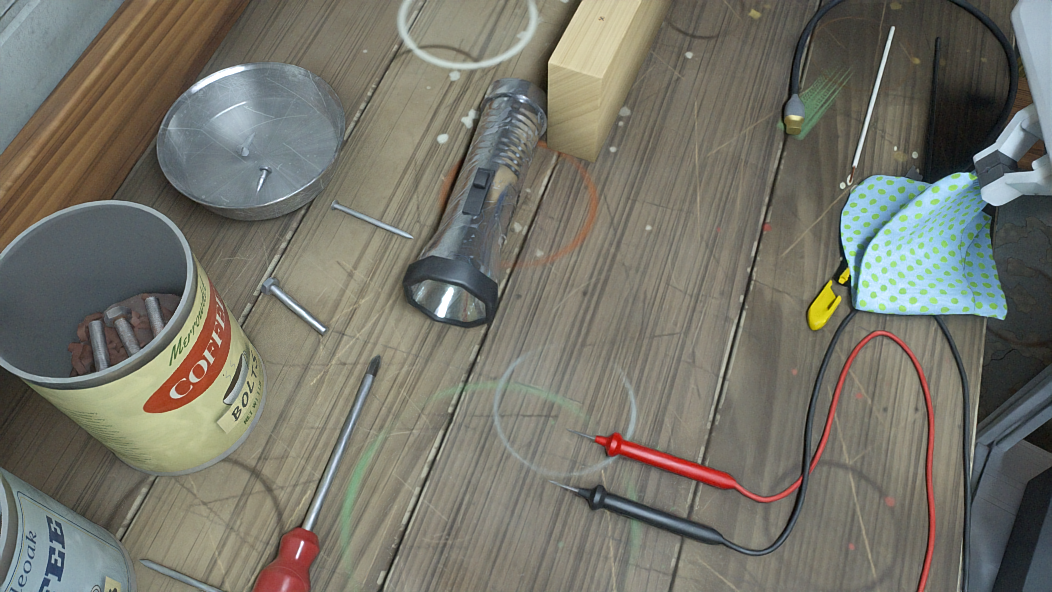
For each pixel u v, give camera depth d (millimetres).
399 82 687
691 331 578
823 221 619
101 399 432
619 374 563
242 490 528
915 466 531
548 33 712
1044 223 1668
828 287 585
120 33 598
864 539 510
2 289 451
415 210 627
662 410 551
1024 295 1590
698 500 522
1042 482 1211
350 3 731
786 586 497
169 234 475
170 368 442
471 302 576
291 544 489
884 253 578
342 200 632
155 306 498
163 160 604
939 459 533
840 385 554
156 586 501
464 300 579
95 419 454
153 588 500
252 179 627
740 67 692
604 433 544
